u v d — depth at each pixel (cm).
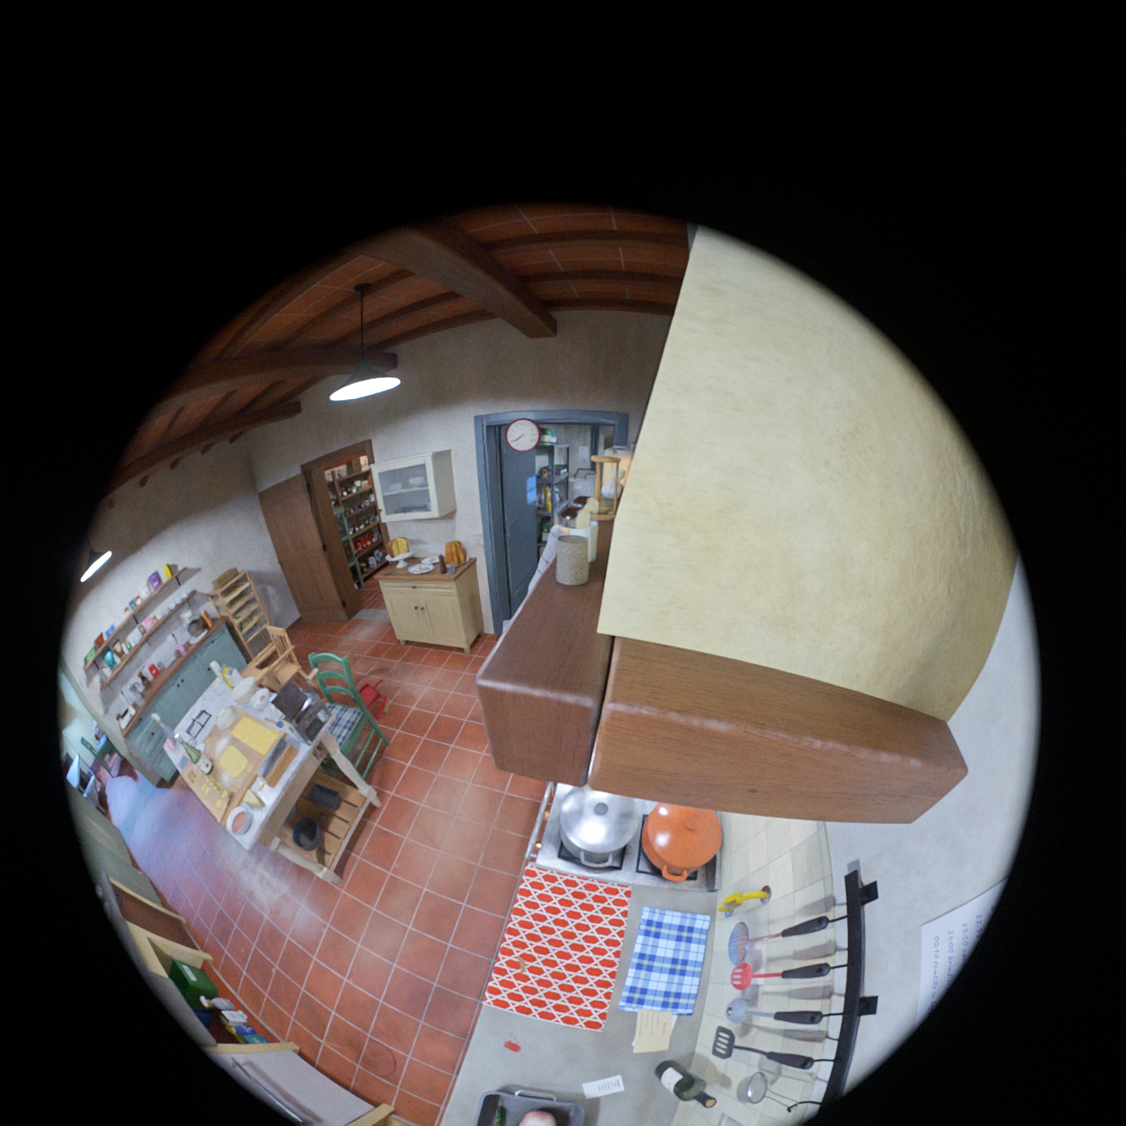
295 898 139.1
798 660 23.8
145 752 137.0
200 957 73.2
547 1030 55.0
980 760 12.3
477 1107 34.7
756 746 21.1
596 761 27.4
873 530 14.3
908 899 18.0
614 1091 39.3
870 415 8.8
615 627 27.3
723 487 17.5
